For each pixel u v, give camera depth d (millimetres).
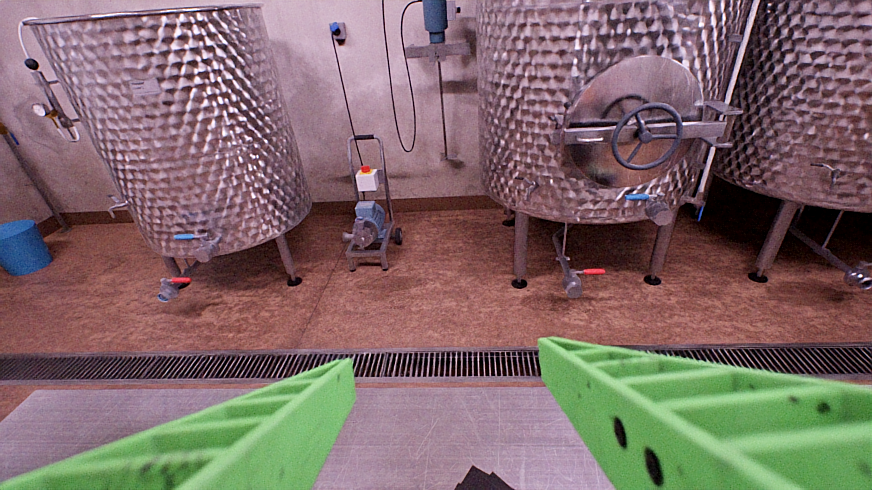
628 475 53
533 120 1530
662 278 2000
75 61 1426
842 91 1455
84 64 1425
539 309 1870
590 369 66
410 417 503
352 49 2276
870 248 2092
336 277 2198
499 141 1703
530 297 1947
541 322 1797
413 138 2531
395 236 2385
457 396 525
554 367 87
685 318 1758
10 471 479
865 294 1807
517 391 525
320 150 2602
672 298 1872
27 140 2662
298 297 2071
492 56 1571
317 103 2445
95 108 1517
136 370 1720
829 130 1521
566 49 1349
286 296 2085
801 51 1505
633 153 1282
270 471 53
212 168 1679
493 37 1530
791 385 51
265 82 1759
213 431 58
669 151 1270
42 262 2488
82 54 1406
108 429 519
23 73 2433
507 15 1430
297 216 2059
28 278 2406
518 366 1599
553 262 2179
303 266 2313
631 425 51
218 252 1761
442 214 2739
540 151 1571
